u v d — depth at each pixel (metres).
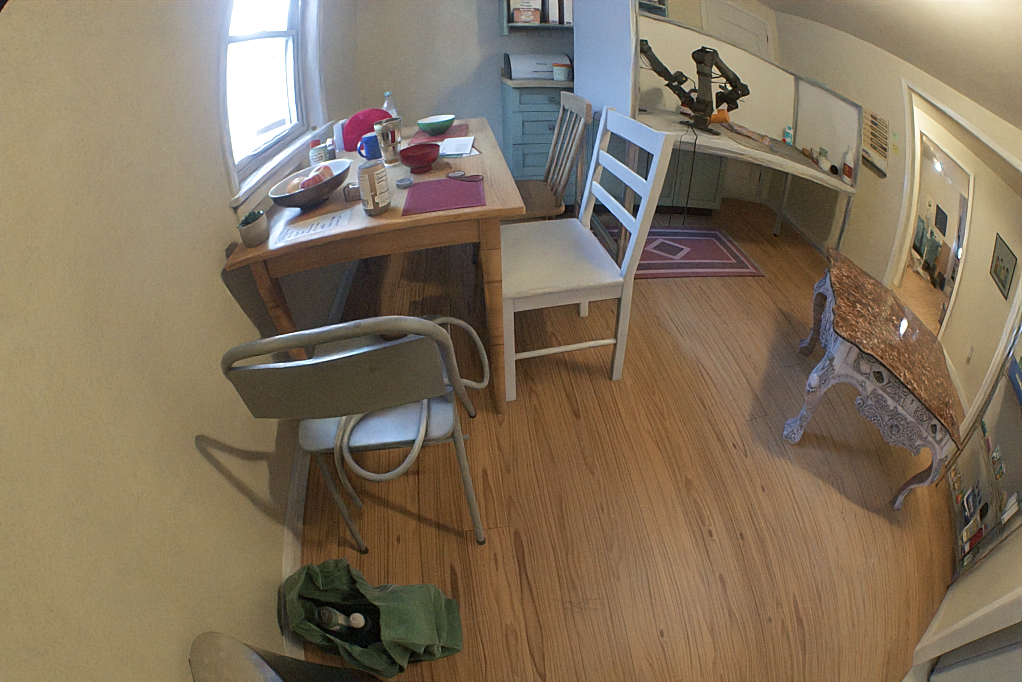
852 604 0.643
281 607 0.757
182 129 0.432
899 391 0.728
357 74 1.851
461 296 1.841
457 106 2.205
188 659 0.243
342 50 1.457
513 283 1.122
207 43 0.321
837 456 1.126
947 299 2.402
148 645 0.138
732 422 1.302
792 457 1.164
